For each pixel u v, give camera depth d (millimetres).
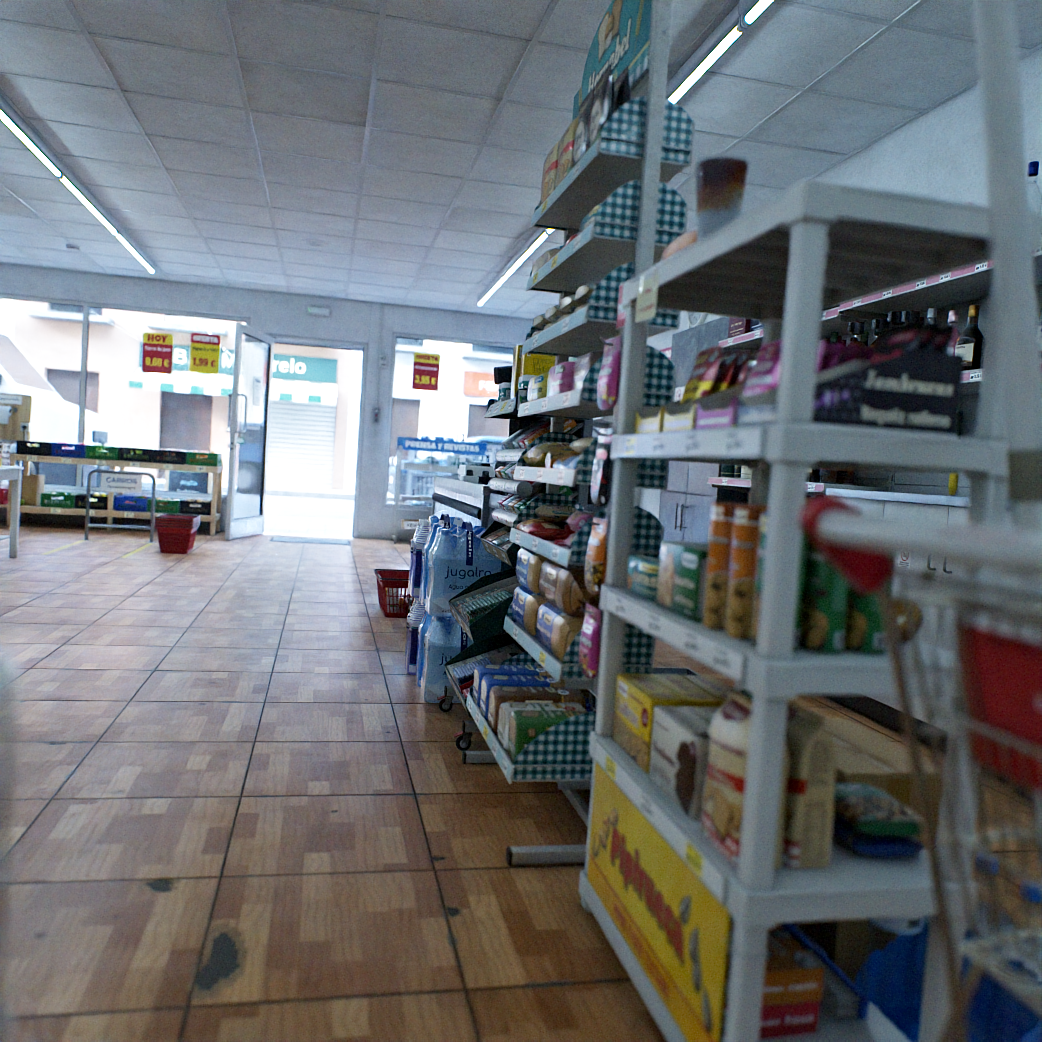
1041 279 3078
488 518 3770
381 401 9782
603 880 1706
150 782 2353
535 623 2410
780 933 1438
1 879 398
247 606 5094
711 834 1300
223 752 2624
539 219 2493
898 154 4125
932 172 3881
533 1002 1498
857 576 816
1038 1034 1296
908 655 1251
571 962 1628
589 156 2013
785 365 1141
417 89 4075
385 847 2056
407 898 1824
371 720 3045
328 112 4423
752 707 1178
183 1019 1393
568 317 2123
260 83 4128
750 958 1165
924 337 1265
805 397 1130
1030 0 3016
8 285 8916
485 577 3228
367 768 2571
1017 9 3077
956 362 1238
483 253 7134
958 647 774
